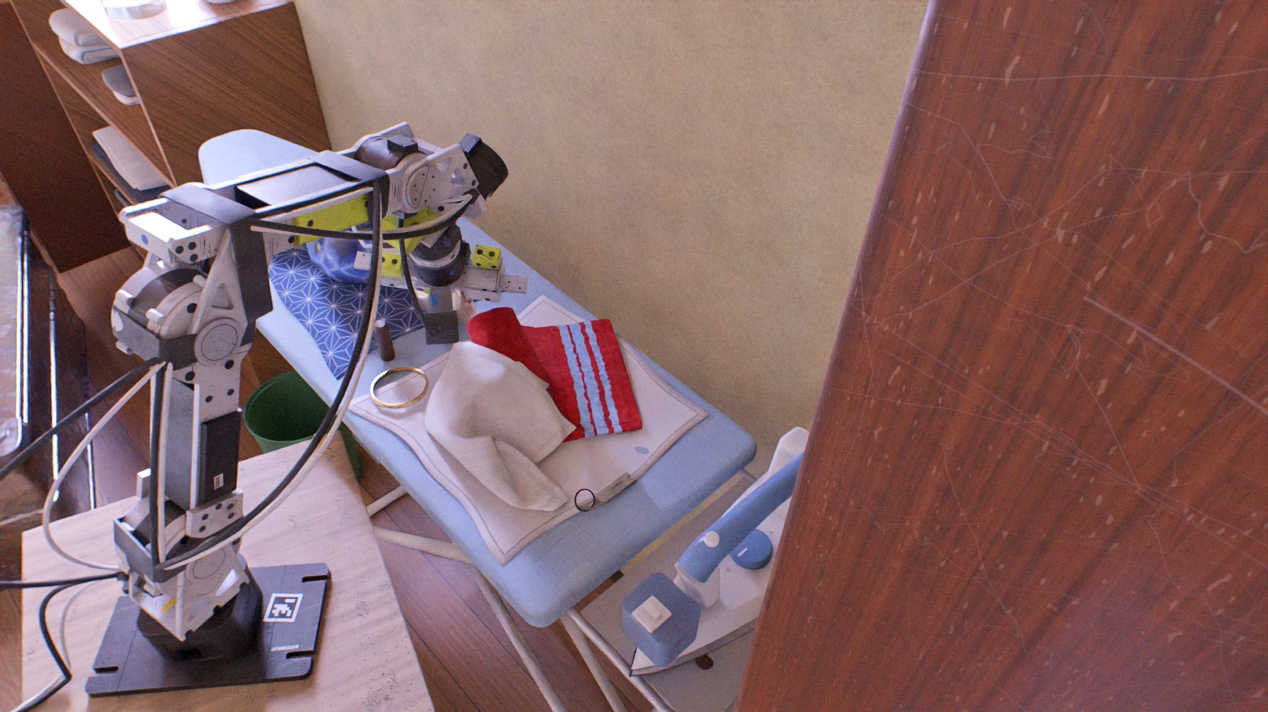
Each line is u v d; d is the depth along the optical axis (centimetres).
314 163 76.6
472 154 89.5
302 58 156.9
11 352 162.7
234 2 148.9
